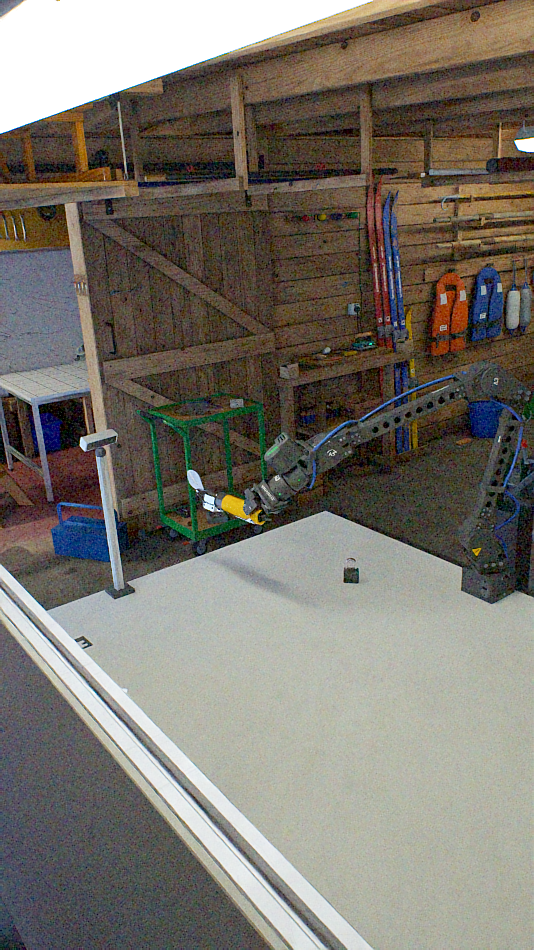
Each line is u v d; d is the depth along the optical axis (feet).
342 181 10.726
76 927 2.238
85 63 2.733
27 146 7.897
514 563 9.220
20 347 18.701
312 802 4.005
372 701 4.791
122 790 1.496
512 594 5.979
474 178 13.924
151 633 5.722
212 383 14.948
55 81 3.008
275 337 15.763
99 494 17.239
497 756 4.257
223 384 15.115
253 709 4.781
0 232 19.784
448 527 14.430
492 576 5.830
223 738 4.533
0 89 3.284
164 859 1.387
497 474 5.759
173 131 14.164
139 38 2.402
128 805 1.488
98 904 1.923
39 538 15.022
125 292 13.351
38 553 14.341
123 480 14.256
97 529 13.952
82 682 1.772
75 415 21.976
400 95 9.705
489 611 5.753
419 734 4.469
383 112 12.723
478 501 5.796
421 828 3.799
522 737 4.395
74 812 1.884
